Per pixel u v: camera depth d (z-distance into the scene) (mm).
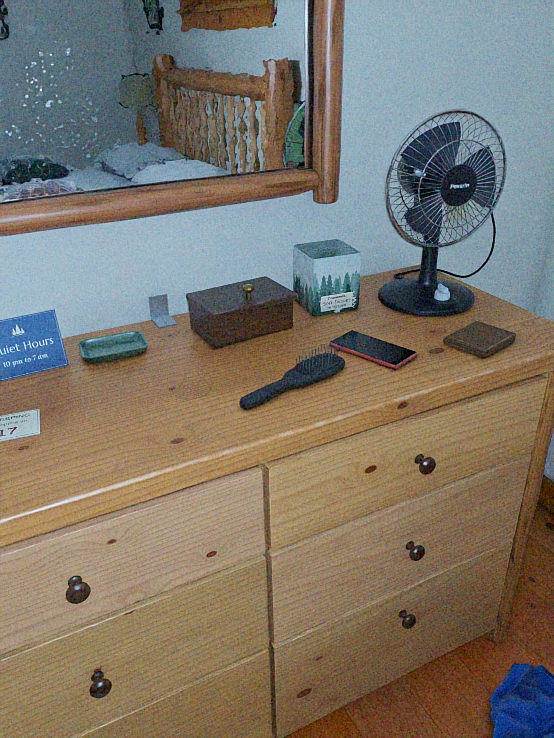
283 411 1005
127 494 863
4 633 886
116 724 1072
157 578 975
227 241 1370
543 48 1538
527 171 1683
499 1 1428
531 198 1732
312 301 1321
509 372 1134
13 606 874
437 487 1224
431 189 1315
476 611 1478
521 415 1232
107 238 1249
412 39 1369
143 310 1348
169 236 1305
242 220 1365
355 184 1457
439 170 1242
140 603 990
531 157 1669
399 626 1352
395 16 1329
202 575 1017
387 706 1481
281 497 1024
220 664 1131
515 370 1139
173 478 888
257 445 933
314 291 1308
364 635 1305
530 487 1385
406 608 1335
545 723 1390
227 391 1065
